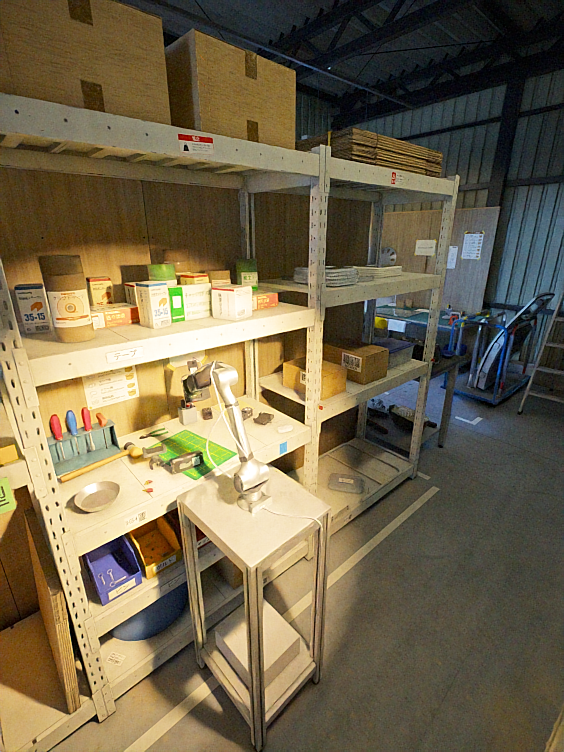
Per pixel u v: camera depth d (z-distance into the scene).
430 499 2.650
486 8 3.401
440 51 4.548
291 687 1.429
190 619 1.682
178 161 1.453
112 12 0.924
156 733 1.406
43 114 0.860
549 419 3.796
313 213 1.526
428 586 1.993
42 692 1.414
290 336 2.439
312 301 1.645
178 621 1.673
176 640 1.597
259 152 1.257
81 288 1.098
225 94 1.161
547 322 4.565
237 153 1.205
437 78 4.767
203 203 1.807
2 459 0.984
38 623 1.666
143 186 1.608
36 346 1.085
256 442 1.717
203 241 1.859
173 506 1.401
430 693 1.527
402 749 1.361
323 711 1.470
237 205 1.933
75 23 0.883
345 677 1.583
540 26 3.997
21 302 1.187
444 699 1.507
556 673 1.595
